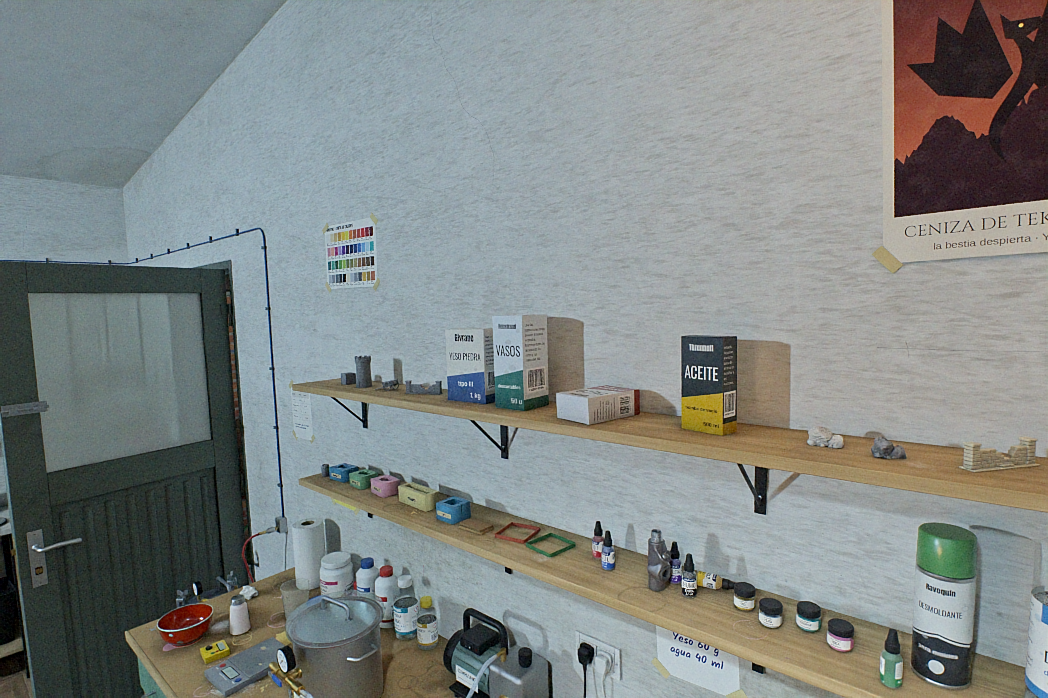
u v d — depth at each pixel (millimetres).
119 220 3346
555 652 1314
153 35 1970
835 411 875
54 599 1913
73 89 2236
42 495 1882
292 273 2009
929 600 711
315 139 1830
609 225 1119
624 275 1106
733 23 927
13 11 1749
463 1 1334
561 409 1045
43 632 1888
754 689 999
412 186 1518
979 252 738
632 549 1147
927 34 756
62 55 2008
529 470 1320
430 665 1462
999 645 759
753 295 944
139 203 3151
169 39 2005
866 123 814
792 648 802
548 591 1312
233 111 2229
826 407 883
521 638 1386
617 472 1156
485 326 1377
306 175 1887
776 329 924
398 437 1659
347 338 1800
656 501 1101
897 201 797
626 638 1176
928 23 754
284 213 2012
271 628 1651
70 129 2556
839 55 829
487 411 1148
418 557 1644
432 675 1421
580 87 1137
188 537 2298
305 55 1830
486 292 1365
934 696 692
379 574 1721
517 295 1298
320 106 1794
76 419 1973
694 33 972
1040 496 579
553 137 1192
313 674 1240
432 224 1476
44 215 3073
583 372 1192
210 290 2337
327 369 1901
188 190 2626
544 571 1064
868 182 819
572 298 1195
